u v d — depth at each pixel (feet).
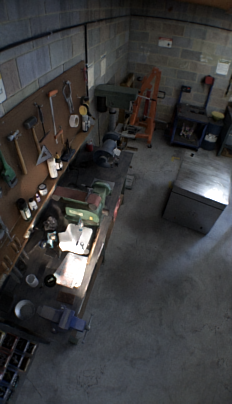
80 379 5.717
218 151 13.314
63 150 6.629
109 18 7.111
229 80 11.248
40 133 5.022
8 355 3.724
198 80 11.936
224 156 13.478
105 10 6.751
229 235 9.399
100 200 5.802
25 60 3.739
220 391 5.275
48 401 5.196
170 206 9.306
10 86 3.598
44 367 5.907
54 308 4.651
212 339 6.472
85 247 5.740
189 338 6.559
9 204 4.472
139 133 13.688
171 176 11.972
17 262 5.359
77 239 5.897
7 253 4.494
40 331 4.280
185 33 10.116
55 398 5.275
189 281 7.999
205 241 9.208
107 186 5.922
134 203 10.627
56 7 3.996
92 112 8.662
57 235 5.976
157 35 10.676
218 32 9.474
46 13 3.782
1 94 3.436
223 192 8.192
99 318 7.100
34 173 5.237
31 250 5.592
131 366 6.014
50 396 5.305
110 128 9.262
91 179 7.463
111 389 5.527
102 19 6.491
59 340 4.175
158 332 6.754
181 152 13.524
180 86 12.614
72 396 5.348
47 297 4.817
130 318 7.106
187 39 10.333
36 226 6.068
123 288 7.858
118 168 7.862
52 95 4.794
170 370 5.879
